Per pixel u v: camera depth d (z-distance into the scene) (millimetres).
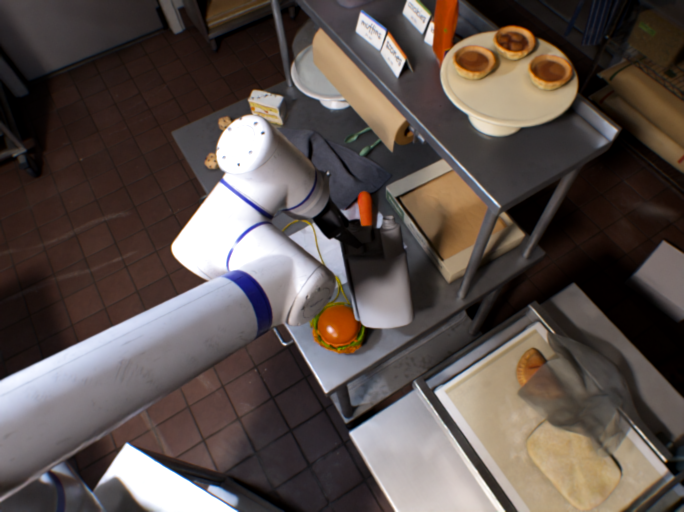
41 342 2197
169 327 542
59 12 2808
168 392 544
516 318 1143
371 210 1371
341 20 1101
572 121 934
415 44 1054
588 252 2329
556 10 3157
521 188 862
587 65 2946
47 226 2501
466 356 1188
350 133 1546
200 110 2864
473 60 851
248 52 3096
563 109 816
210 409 2029
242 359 2129
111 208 2542
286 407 2024
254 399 2044
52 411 443
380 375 1835
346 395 1468
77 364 476
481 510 1027
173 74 3019
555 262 2309
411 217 1346
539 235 1209
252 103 1527
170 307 566
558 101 826
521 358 1081
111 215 2520
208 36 2963
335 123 1569
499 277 1287
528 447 983
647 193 2482
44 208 2556
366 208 1362
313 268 687
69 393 456
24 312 2270
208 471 1588
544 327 1131
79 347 498
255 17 3039
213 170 1491
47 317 2254
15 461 418
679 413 1108
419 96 978
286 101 1623
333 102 1589
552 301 1250
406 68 1019
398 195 1359
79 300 2291
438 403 1041
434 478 1060
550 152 899
